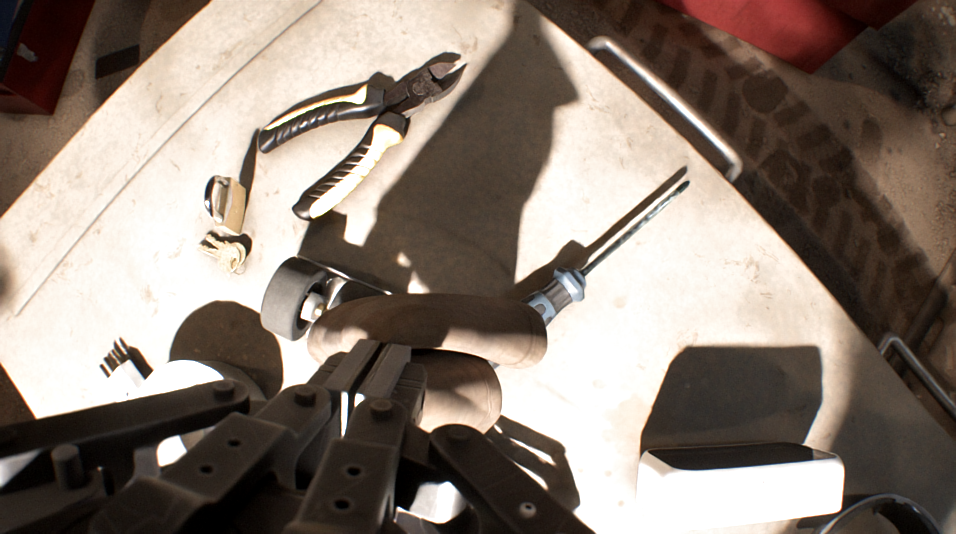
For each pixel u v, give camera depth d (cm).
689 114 45.8
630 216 42.1
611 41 46.7
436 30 44.6
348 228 41.5
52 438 7.8
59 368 38.8
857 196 114.6
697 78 118.0
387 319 17.0
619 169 42.8
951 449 39.3
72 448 7.7
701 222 42.2
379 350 15.3
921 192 115.5
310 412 10.7
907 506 33.8
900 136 118.0
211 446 8.1
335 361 14.5
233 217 39.2
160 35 117.4
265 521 7.4
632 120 43.6
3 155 111.4
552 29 44.9
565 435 39.2
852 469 38.9
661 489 31.9
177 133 42.6
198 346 39.6
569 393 39.8
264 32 44.0
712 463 32.5
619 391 39.9
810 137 116.7
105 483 9.0
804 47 111.8
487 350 19.0
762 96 117.9
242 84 43.4
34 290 39.6
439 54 44.1
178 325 39.8
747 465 31.3
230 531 7.0
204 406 10.1
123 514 5.8
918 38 123.9
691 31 120.3
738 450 36.1
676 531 38.0
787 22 107.0
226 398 10.6
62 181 41.6
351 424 10.5
